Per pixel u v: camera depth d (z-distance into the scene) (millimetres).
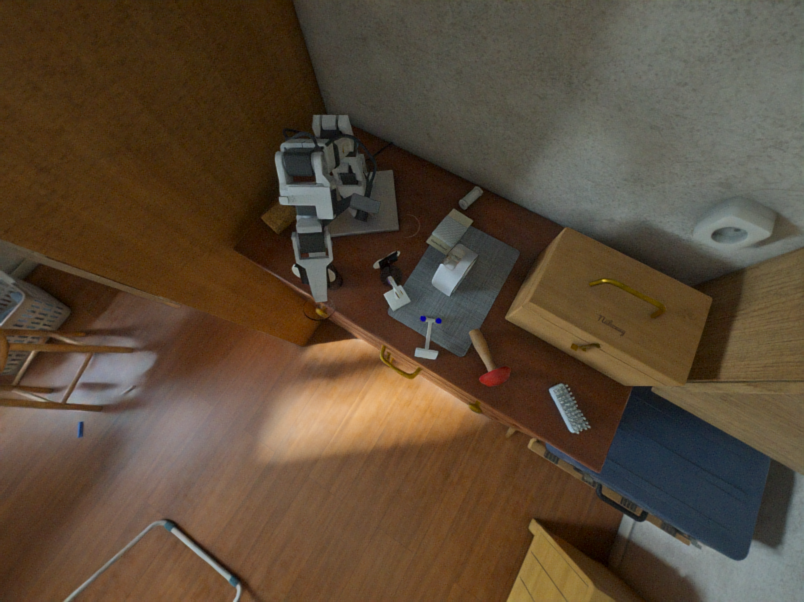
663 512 745
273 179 721
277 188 748
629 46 349
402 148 730
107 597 1155
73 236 431
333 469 1282
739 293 490
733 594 782
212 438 1323
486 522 1218
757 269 482
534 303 474
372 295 616
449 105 554
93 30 346
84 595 1157
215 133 539
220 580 1169
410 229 660
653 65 352
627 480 767
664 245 561
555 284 483
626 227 574
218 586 1163
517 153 564
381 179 687
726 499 751
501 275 624
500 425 1325
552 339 554
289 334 1230
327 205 326
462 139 606
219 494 1258
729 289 514
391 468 1280
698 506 748
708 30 305
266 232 662
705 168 415
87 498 1257
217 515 1235
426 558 1184
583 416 544
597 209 575
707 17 297
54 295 1530
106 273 496
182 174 525
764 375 387
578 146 488
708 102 353
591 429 537
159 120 452
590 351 508
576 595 831
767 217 408
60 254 428
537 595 963
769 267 463
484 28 415
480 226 660
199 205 584
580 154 498
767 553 764
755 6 275
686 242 530
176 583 1167
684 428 802
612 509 1225
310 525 1222
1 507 1249
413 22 459
